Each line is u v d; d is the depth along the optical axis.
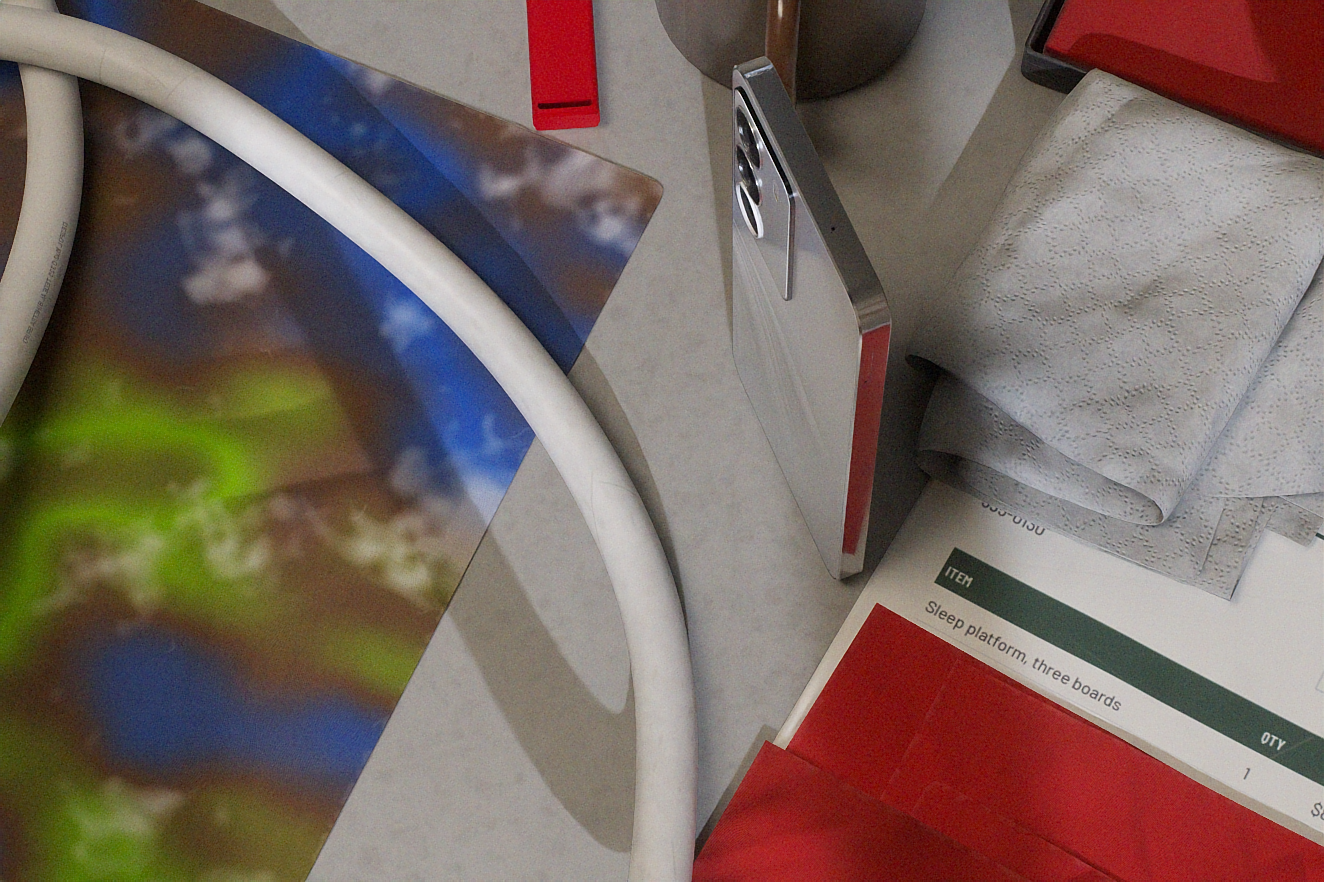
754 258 0.702
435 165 0.818
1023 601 0.758
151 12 0.843
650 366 0.790
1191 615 0.755
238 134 0.796
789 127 0.631
